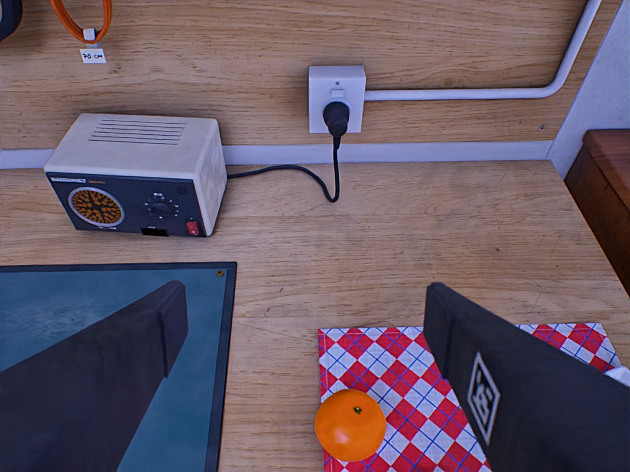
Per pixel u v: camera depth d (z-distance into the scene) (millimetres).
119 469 463
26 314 581
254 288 612
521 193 729
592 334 561
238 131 708
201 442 480
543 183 744
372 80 649
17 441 69
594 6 565
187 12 574
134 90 653
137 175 578
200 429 489
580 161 768
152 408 503
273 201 719
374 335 561
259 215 699
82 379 86
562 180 748
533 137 729
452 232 676
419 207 709
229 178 750
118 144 611
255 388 523
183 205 605
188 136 621
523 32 603
